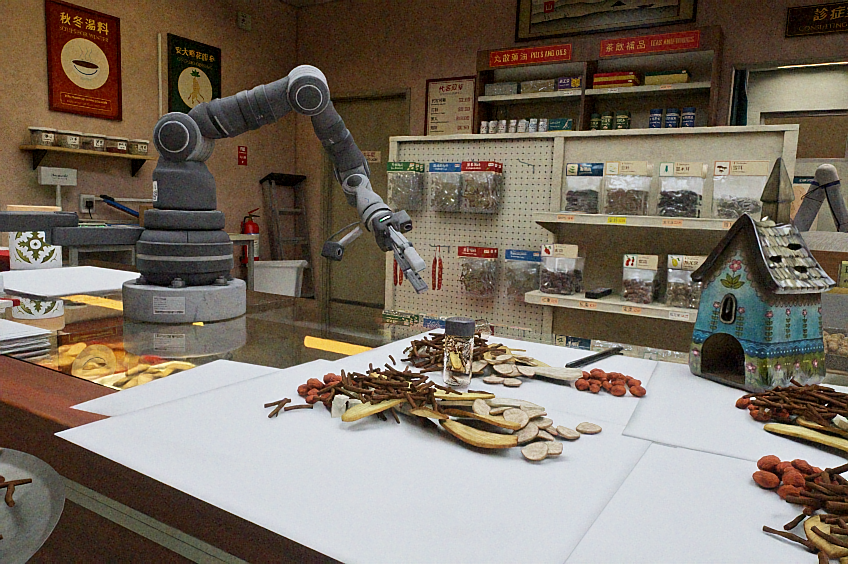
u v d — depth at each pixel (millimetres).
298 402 519
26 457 353
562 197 2442
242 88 5108
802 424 487
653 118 3834
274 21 5341
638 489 379
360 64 5258
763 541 323
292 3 5443
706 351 670
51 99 3804
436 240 2759
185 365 1136
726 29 3809
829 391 520
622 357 730
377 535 315
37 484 333
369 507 343
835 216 4482
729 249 621
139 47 4288
